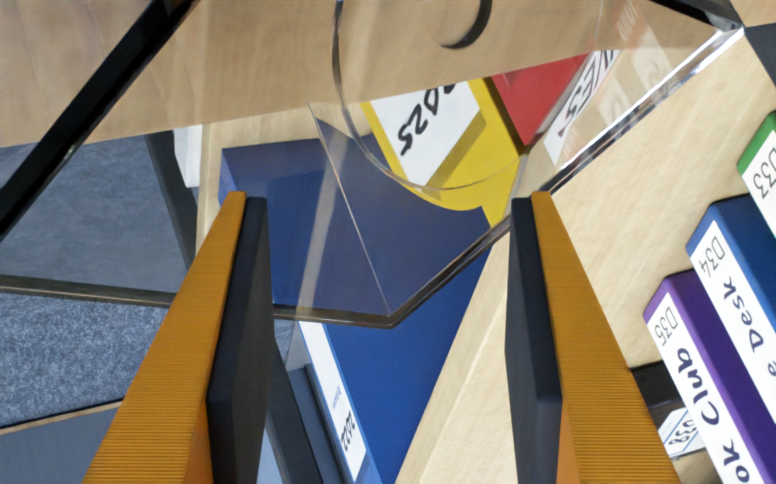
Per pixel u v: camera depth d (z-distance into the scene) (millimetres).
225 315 116
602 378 106
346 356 952
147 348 2268
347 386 939
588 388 105
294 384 2507
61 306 2064
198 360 109
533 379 110
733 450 618
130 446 99
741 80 517
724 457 627
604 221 579
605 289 640
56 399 2312
